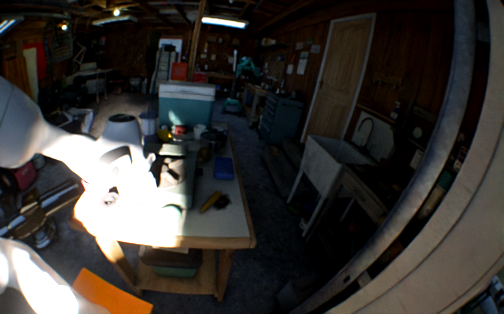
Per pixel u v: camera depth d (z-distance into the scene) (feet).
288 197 6.712
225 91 21.442
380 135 4.620
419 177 0.863
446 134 0.653
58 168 5.127
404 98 3.655
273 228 5.610
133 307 1.277
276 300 3.483
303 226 5.663
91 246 3.301
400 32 3.250
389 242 1.025
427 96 2.888
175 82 3.782
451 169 1.994
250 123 13.990
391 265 0.776
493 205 0.236
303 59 9.532
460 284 0.288
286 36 11.984
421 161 0.809
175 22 15.841
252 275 4.035
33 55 5.596
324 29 7.226
